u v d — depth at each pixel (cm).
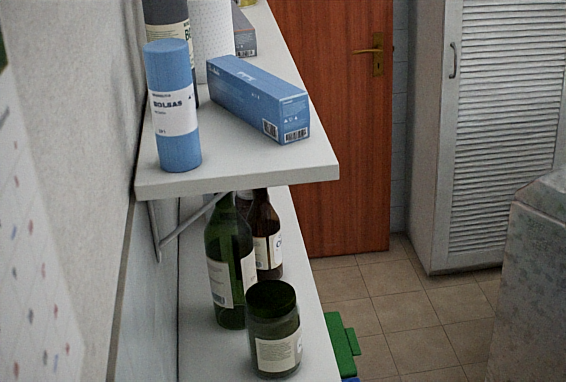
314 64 280.0
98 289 55.7
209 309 114.5
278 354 95.9
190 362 103.2
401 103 310.3
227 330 109.5
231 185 79.7
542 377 206.1
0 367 28.3
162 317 91.9
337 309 293.3
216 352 105.0
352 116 293.0
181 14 89.6
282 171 79.7
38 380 33.5
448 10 243.8
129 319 64.6
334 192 310.4
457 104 262.8
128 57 91.7
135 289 70.9
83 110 57.5
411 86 299.6
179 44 74.7
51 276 39.0
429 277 309.4
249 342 106.7
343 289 305.4
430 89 272.8
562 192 179.7
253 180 79.8
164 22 88.9
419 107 291.3
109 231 64.1
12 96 35.0
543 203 186.4
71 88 53.4
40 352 34.7
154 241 92.2
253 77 89.6
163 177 79.4
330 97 287.8
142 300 75.0
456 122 266.6
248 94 88.7
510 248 200.6
